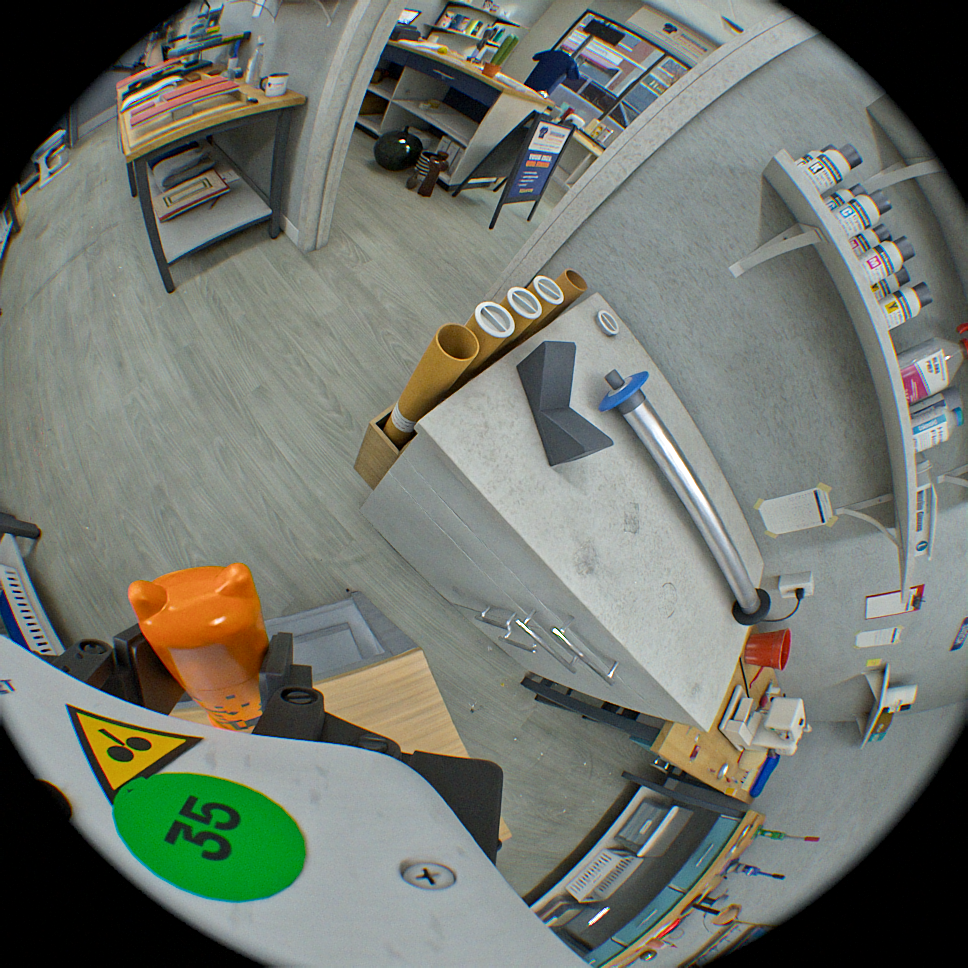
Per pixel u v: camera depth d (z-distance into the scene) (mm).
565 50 1460
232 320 1074
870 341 243
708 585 589
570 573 435
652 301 618
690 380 675
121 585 649
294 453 1099
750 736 666
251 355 1092
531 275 752
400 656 373
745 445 663
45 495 490
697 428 712
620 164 438
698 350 617
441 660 1137
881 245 145
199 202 817
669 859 801
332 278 1333
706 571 595
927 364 164
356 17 267
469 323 422
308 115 669
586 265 659
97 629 528
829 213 160
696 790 1207
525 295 466
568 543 446
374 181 1624
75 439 625
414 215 1676
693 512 536
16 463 375
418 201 1731
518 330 480
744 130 241
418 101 1515
